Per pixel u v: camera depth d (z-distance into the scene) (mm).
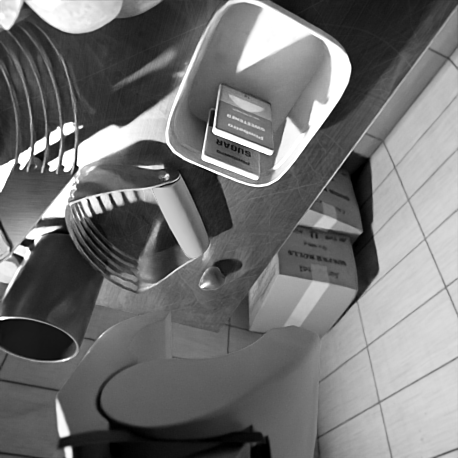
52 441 922
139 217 377
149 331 202
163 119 302
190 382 146
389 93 281
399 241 1087
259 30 252
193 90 283
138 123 305
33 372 1002
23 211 262
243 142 237
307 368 173
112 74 278
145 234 393
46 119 292
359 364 1095
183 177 341
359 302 1179
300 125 273
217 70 272
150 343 204
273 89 280
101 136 315
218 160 248
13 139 320
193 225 346
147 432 122
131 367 156
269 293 1086
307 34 253
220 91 265
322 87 257
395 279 1057
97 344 175
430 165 1059
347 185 1328
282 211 365
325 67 257
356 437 1021
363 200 1325
